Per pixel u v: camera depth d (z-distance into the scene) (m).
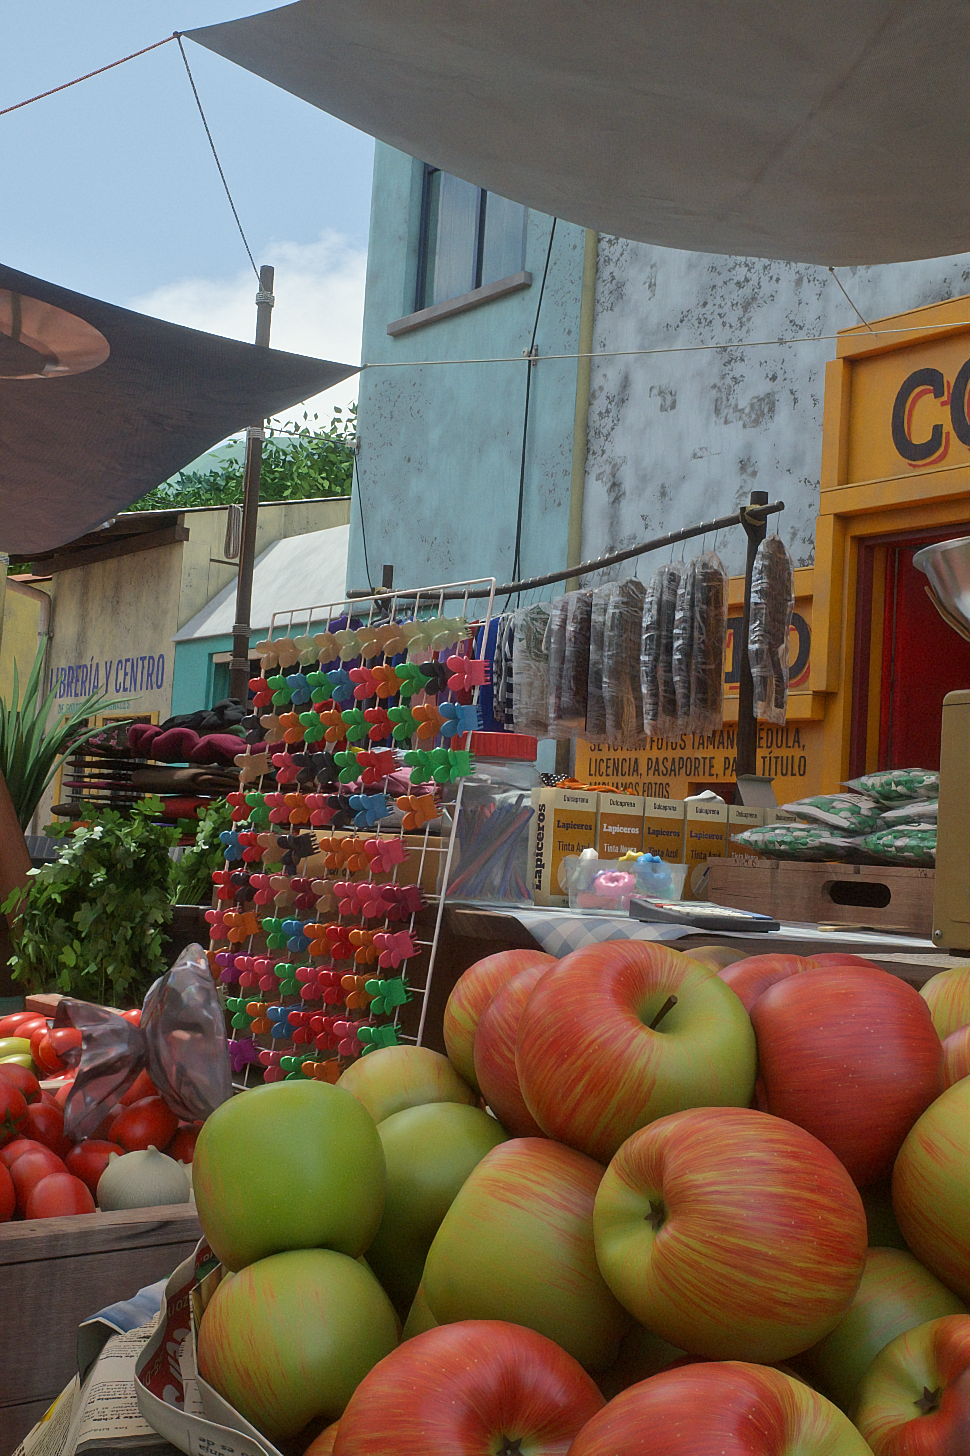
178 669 9.869
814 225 3.699
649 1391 0.401
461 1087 0.709
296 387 4.196
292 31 3.122
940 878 1.322
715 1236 0.443
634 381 6.890
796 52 2.683
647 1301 0.455
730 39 2.661
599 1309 0.496
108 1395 0.579
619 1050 0.519
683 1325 0.451
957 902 1.301
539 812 2.000
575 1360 0.471
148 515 9.996
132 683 10.358
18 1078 1.596
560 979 0.543
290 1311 0.526
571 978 0.540
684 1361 0.479
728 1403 0.387
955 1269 0.492
